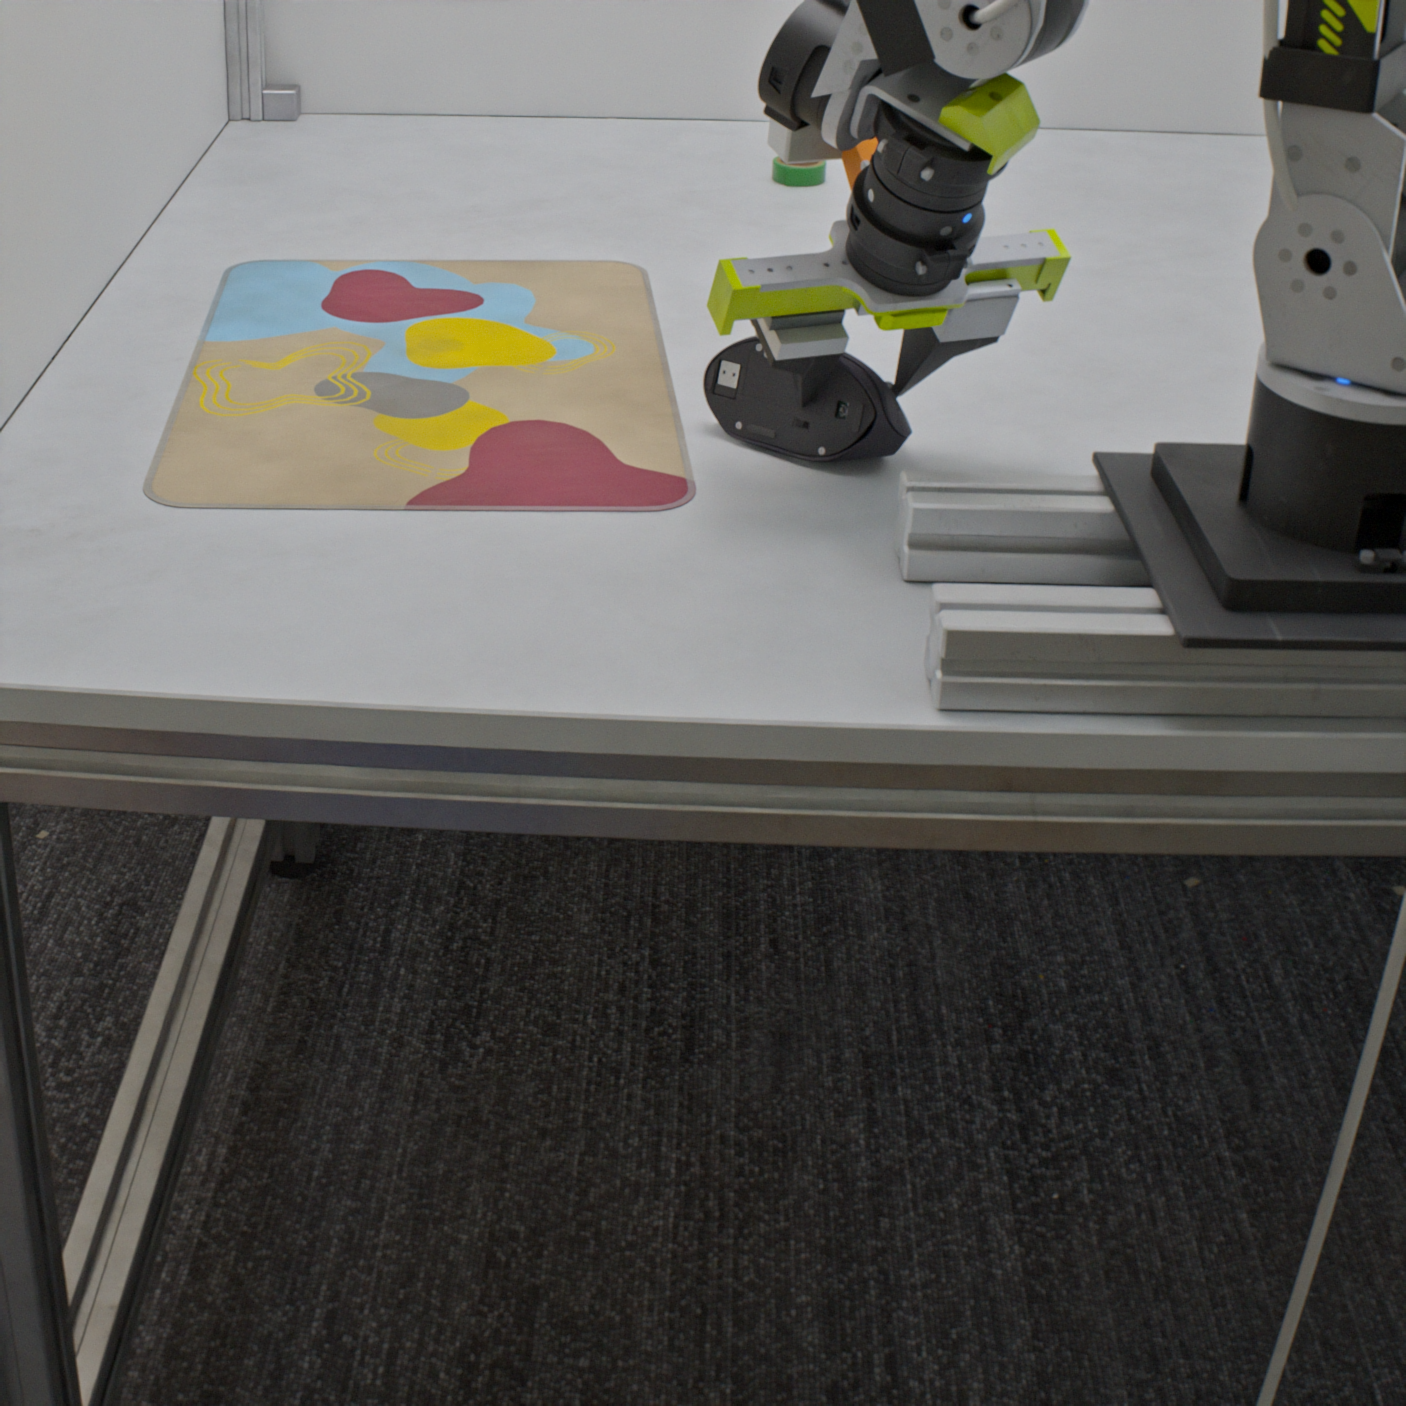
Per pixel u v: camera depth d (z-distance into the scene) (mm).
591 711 836
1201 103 1671
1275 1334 1384
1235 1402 1328
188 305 1320
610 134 1699
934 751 818
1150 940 1850
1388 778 805
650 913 1935
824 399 1050
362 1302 1479
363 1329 1453
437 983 1846
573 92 1747
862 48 911
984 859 1991
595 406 1142
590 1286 1486
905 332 1051
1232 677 807
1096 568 917
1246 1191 1529
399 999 1825
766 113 986
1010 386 1156
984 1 864
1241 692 802
